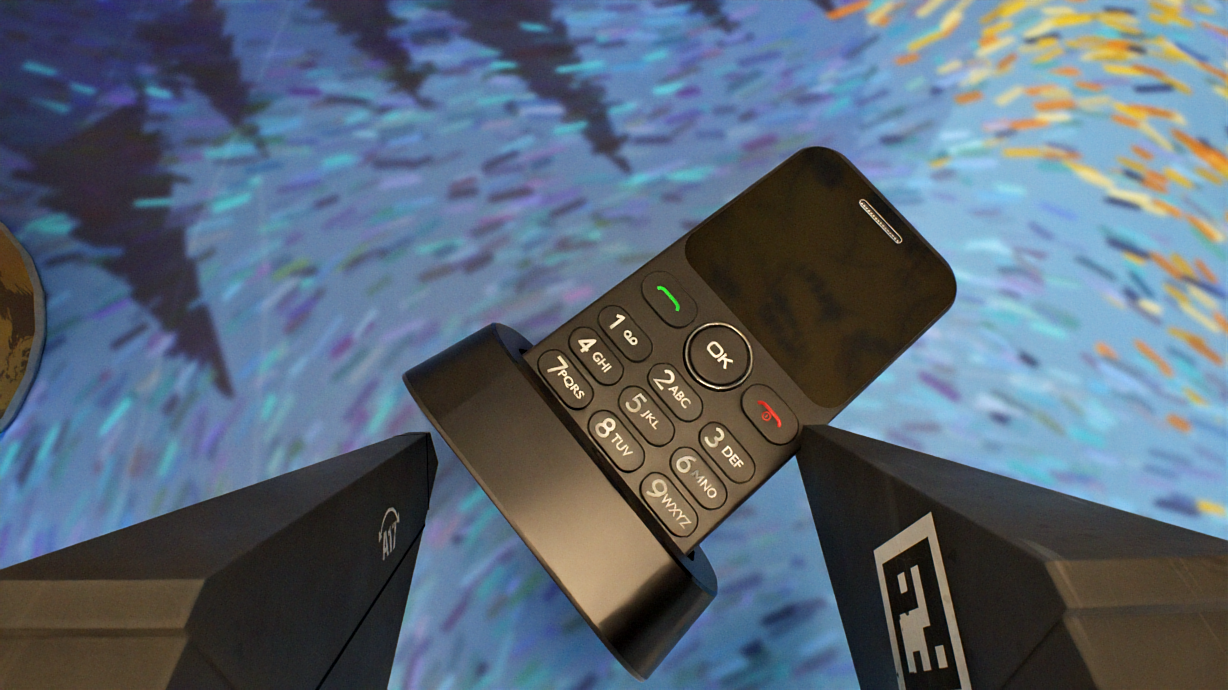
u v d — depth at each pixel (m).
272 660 0.083
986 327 0.191
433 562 0.178
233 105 0.204
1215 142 0.203
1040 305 0.192
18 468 0.182
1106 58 0.208
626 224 0.197
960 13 0.211
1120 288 0.193
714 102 0.205
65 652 0.066
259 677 0.079
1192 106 0.205
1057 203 0.198
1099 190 0.199
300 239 0.196
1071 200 0.199
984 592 0.082
